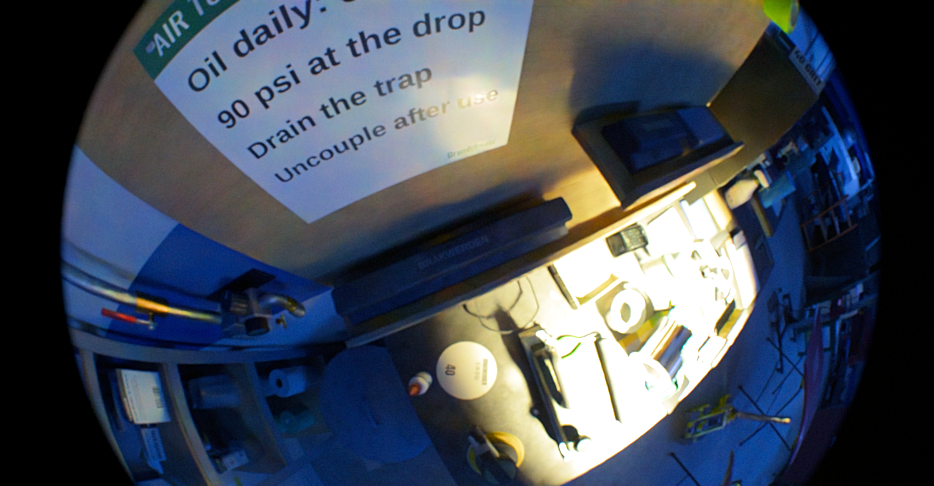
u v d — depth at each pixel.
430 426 0.560
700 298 0.658
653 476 1.107
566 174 0.434
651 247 0.710
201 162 0.106
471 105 0.201
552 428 0.558
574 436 0.486
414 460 1.233
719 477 0.930
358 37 0.104
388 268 0.372
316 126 0.149
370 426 0.793
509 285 0.673
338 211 0.258
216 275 0.250
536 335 0.622
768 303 1.486
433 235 0.443
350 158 0.197
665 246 0.706
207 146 0.101
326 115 0.146
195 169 0.106
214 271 0.241
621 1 0.116
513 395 0.589
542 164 0.362
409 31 0.115
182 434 0.185
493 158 0.298
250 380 0.550
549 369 0.540
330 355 1.268
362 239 0.342
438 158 0.253
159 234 0.126
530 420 0.567
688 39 0.158
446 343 0.628
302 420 0.888
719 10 0.095
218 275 0.253
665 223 0.730
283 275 0.360
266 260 0.263
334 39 0.098
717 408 1.180
